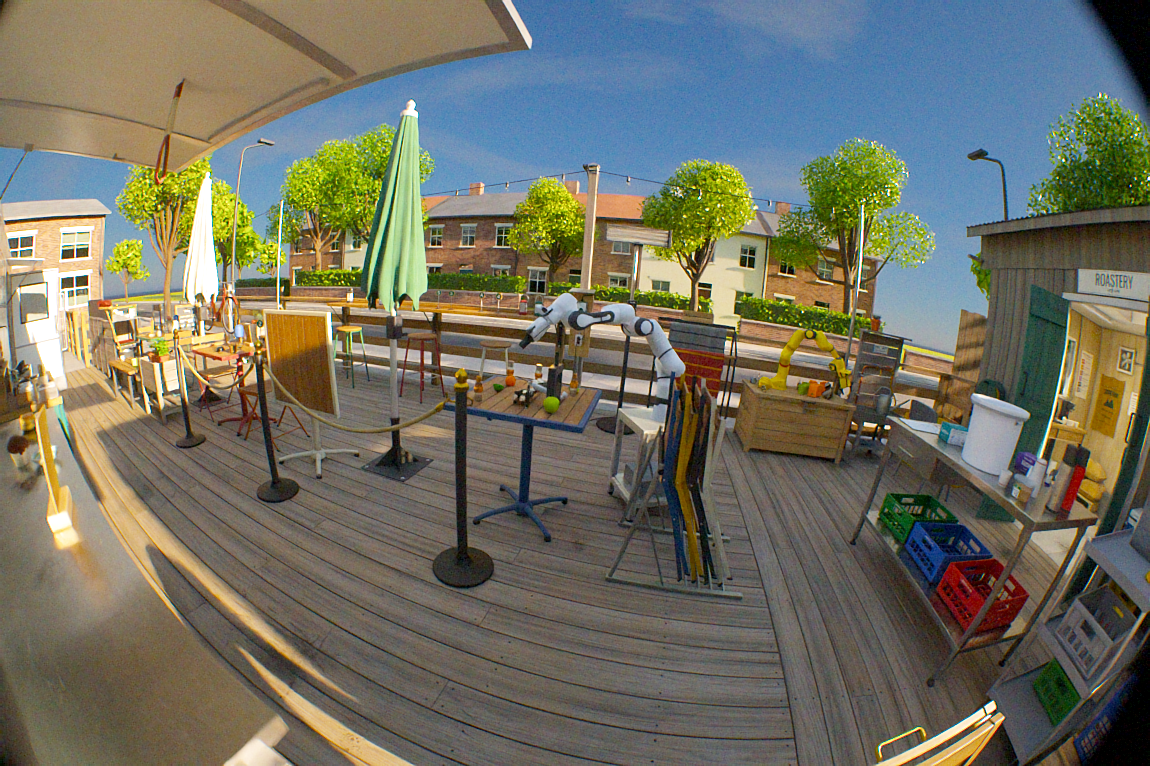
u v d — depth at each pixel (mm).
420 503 2252
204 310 3153
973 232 2243
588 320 1882
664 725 944
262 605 1220
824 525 2120
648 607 1539
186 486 1864
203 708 184
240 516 1757
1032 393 1469
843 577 1593
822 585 1563
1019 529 1496
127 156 699
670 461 1585
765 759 735
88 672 127
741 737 845
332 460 2626
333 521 1927
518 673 1172
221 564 1359
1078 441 1442
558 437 3514
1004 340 2049
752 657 1197
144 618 241
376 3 422
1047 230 1252
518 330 4432
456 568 1671
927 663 866
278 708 798
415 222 2282
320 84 640
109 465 1744
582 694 1091
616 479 2479
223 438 2639
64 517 280
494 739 890
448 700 1019
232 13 328
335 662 1068
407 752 789
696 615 1473
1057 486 518
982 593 889
